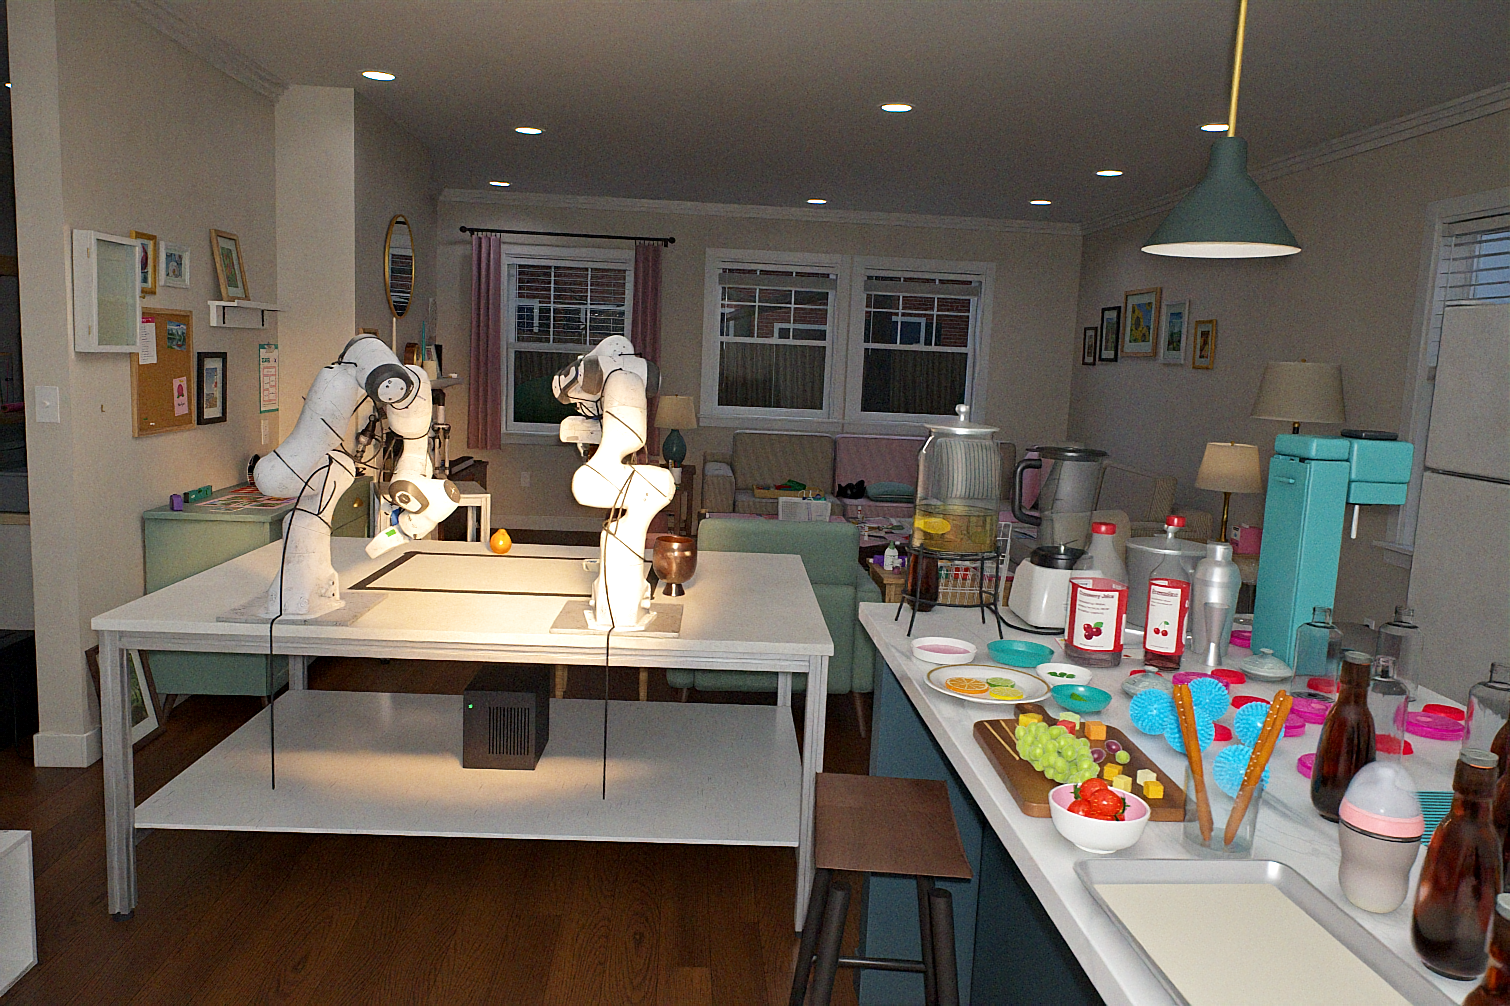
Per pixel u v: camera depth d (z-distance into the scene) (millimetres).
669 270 8498
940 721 1673
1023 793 1354
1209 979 979
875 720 2438
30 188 3375
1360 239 5065
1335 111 4662
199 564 3971
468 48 4288
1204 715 1558
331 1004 2398
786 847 3266
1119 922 1039
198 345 4360
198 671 4024
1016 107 4850
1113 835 1204
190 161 4234
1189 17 3523
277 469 2601
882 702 2377
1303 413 4851
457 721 3538
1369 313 4978
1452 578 3228
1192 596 2153
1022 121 5121
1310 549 1980
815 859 1752
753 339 8697
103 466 3680
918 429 8780
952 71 4302
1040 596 2273
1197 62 4025
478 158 6838
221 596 2849
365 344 2636
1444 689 3244
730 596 3121
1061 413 8852
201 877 2928
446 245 8365
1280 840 1293
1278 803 1406
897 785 2068
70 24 3394
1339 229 5233
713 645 2634
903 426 8769
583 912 2837
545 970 2566
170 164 4074
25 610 4022
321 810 2829
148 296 3944
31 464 3488
